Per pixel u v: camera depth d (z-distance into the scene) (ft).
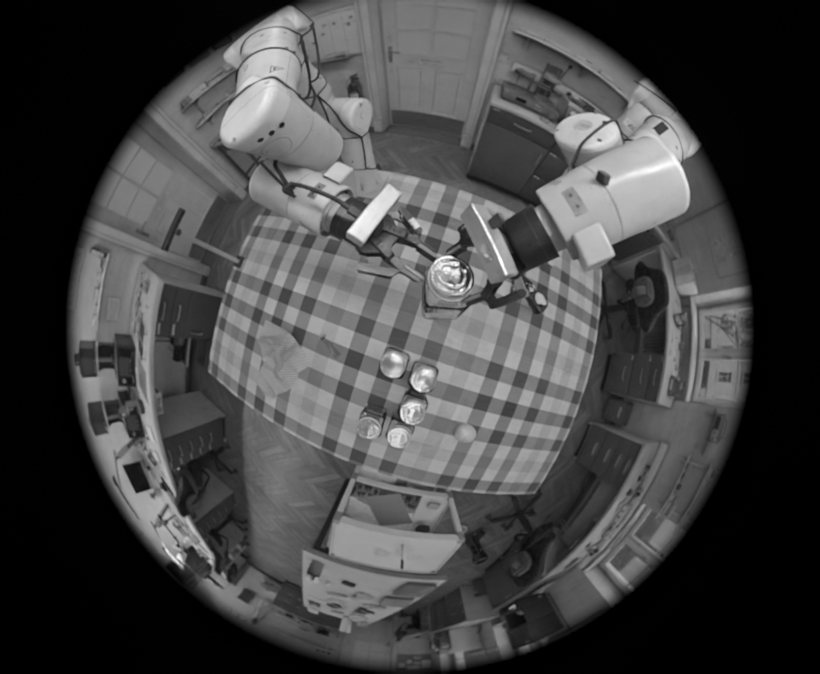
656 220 0.204
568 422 2.137
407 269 0.952
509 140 2.852
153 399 1.513
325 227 0.877
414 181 2.360
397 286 2.258
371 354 2.211
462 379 2.192
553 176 3.221
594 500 3.019
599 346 4.577
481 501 4.287
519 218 0.589
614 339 4.588
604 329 4.612
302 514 4.212
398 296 2.251
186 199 2.817
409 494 2.632
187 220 3.327
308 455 4.401
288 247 2.301
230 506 3.605
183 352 3.718
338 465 4.390
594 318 2.235
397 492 2.636
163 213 2.074
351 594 1.409
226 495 3.680
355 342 2.219
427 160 4.963
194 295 2.739
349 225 0.812
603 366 4.532
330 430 2.150
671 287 2.061
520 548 2.273
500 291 2.255
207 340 3.612
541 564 1.347
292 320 2.236
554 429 2.134
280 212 0.792
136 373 1.433
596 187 0.304
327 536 4.139
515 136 2.659
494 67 1.525
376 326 2.230
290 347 2.111
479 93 2.601
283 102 0.265
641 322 2.384
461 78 2.467
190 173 2.337
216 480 3.978
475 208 0.573
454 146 5.027
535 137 2.414
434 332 2.225
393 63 2.177
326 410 2.167
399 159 4.967
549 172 3.176
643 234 2.541
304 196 0.712
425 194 2.343
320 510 4.248
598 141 0.249
